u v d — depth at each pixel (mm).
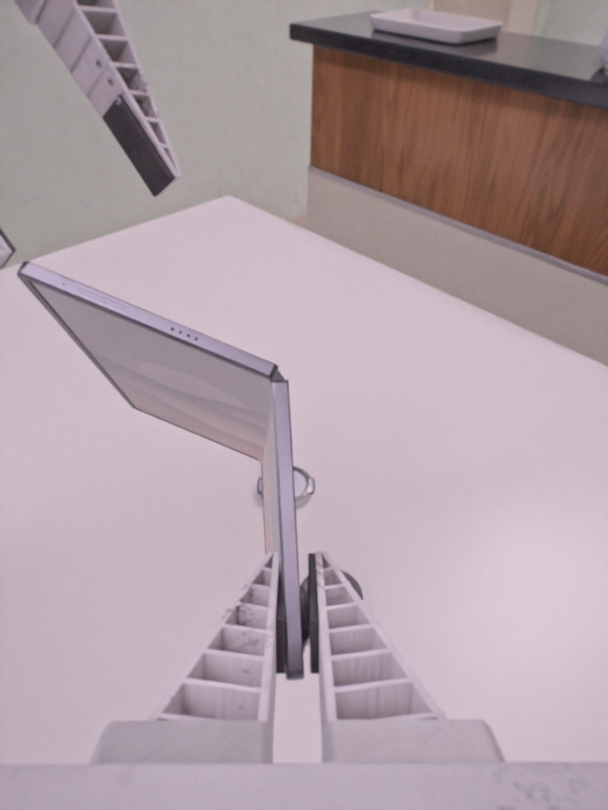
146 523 585
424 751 88
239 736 91
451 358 799
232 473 637
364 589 533
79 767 75
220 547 565
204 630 502
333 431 688
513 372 778
